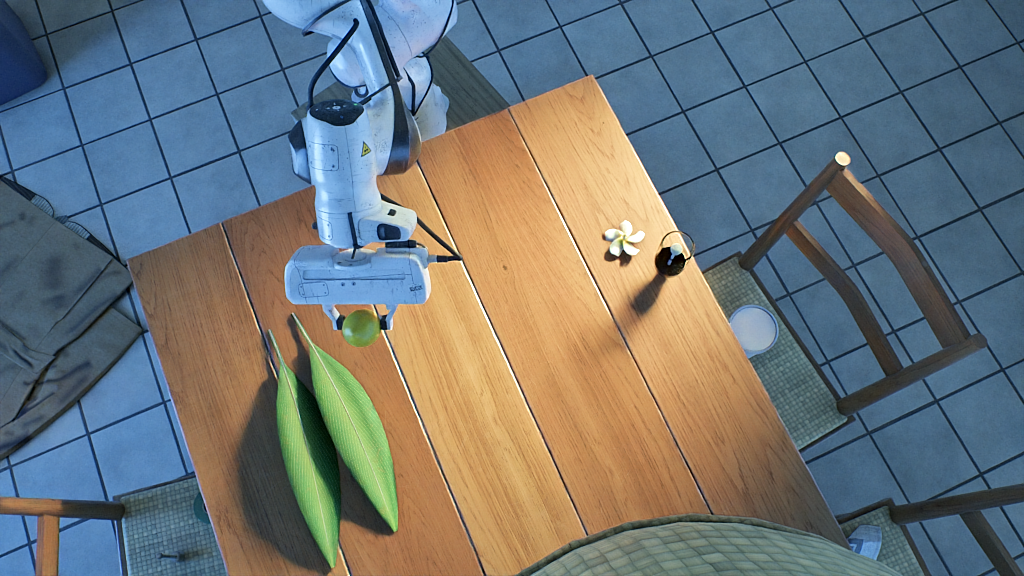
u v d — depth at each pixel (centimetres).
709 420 145.4
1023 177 241.4
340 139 107.5
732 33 256.8
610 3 260.3
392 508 140.7
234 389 147.5
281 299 152.6
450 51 190.8
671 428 145.0
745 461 143.2
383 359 149.0
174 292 153.1
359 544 139.3
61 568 209.6
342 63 147.5
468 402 146.6
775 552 46.5
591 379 147.7
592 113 164.0
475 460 143.5
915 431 219.0
